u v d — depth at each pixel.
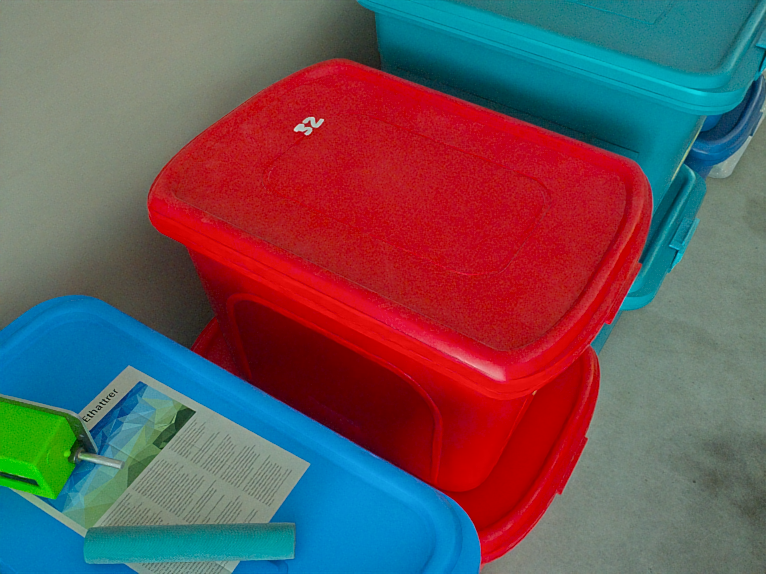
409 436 0.944
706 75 0.940
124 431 0.746
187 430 0.750
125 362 0.807
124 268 1.081
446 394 0.817
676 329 1.678
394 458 1.020
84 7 0.838
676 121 0.998
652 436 1.476
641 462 1.434
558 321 0.761
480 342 0.725
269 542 0.640
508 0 1.095
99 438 0.739
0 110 0.799
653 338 1.656
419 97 1.043
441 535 0.669
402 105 1.034
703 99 0.940
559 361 0.728
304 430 0.741
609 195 0.911
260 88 1.187
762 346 1.652
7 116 0.810
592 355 1.174
